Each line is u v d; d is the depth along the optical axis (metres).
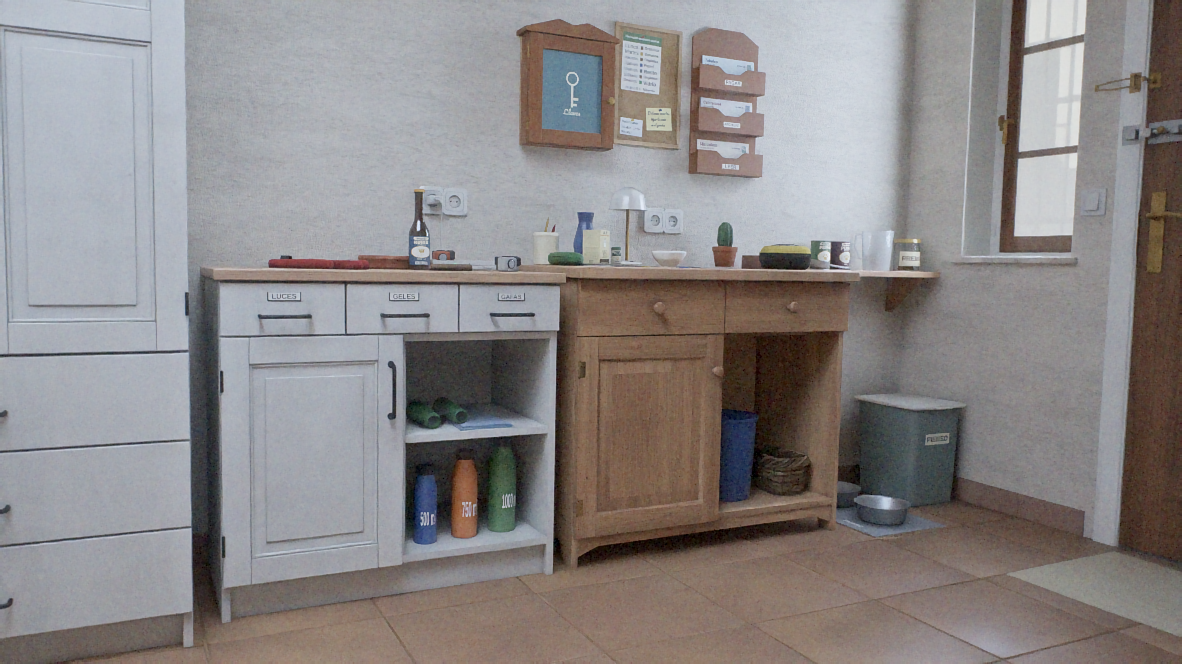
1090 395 2.973
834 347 2.976
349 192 2.671
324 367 2.192
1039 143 3.316
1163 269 2.756
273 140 2.565
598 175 3.031
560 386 2.626
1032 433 3.169
